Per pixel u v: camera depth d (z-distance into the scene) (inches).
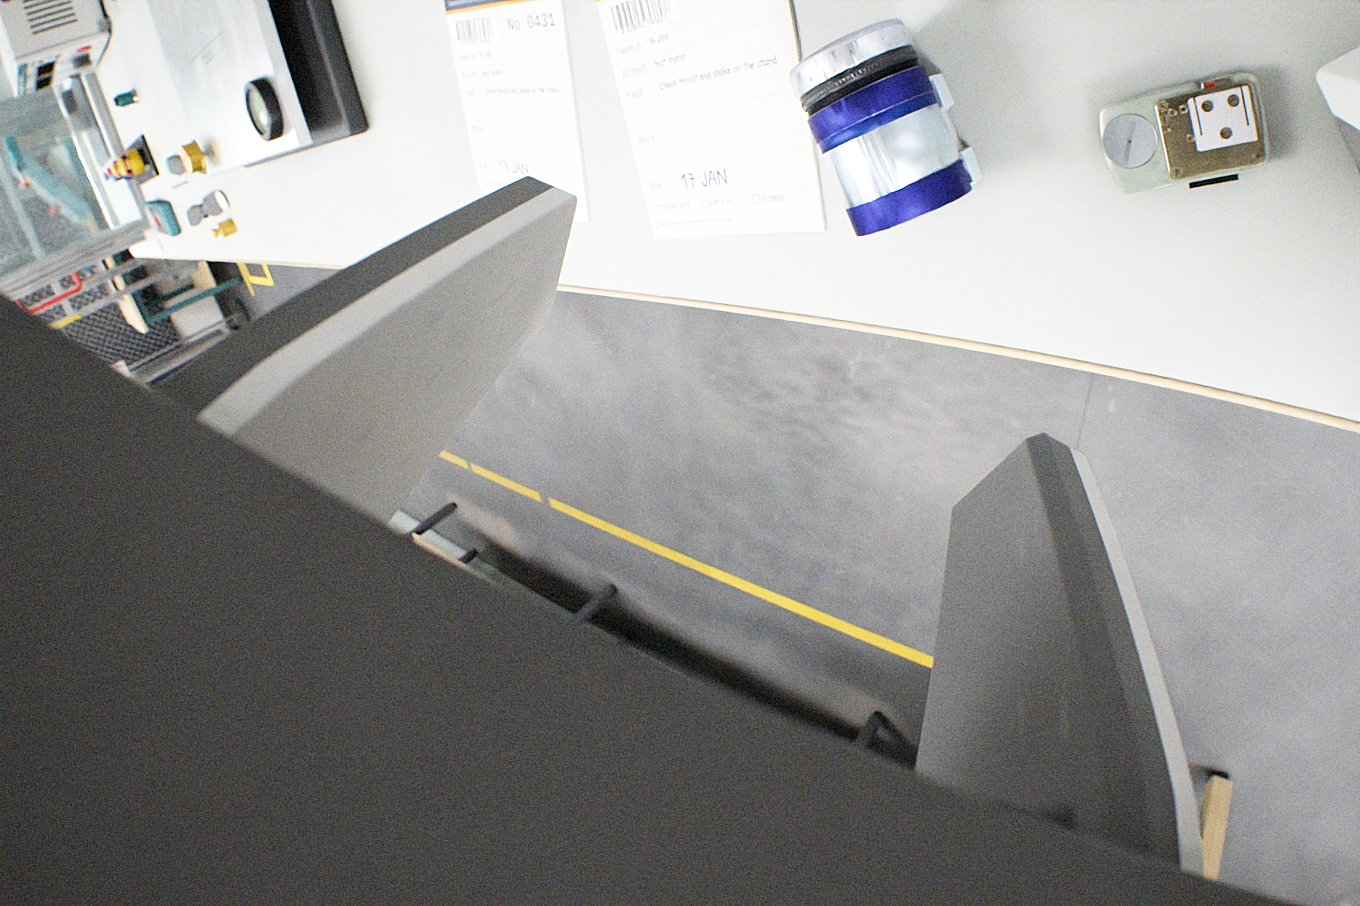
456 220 2.46
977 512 3.25
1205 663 44.47
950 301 10.35
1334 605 34.97
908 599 63.41
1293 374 7.27
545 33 12.25
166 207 38.64
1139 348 8.67
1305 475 33.14
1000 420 46.68
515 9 12.33
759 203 11.55
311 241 25.66
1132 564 45.08
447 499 134.01
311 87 17.61
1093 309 8.86
